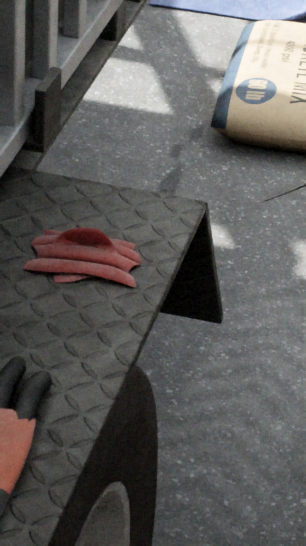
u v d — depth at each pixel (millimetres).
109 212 1754
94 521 1844
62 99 2198
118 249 1669
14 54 1728
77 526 1542
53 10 1837
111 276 1638
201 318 2063
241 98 3362
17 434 1392
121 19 2370
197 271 1939
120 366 1526
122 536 1876
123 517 1854
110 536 1871
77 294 1619
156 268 1671
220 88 3480
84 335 1562
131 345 1556
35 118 1791
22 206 1748
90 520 1841
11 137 1753
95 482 1599
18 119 1776
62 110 2172
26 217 1730
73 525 1530
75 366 1520
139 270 1665
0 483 1346
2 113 1766
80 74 2264
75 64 1956
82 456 1414
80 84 2239
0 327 1561
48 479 1385
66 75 1925
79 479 1393
